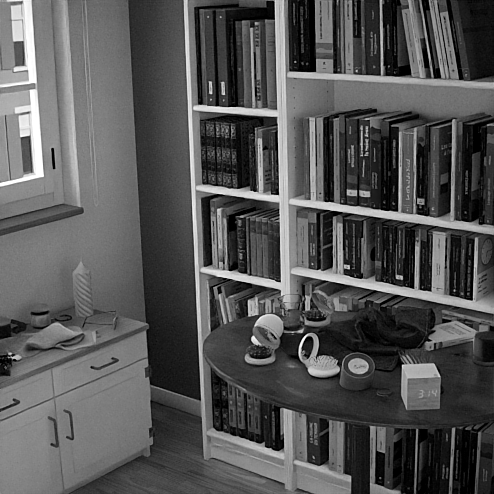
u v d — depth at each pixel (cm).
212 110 326.6
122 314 400.4
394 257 297.1
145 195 395.4
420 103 306.1
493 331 280.9
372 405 230.3
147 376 359.1
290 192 314.3
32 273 360.1
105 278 390.0
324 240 314.2
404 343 262.9
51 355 326.8
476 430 290.2
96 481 351.1
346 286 340.3
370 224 303.8
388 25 279.4
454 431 294.7
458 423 221.4
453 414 223.7
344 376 238.0
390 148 289.6
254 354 258.6
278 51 303.3
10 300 353.7
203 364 355.6
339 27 289.5
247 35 313.1
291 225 317.2
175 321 400.4
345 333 265.2
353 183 299.5
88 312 363.7
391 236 296.7
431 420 221.4
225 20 315.9
